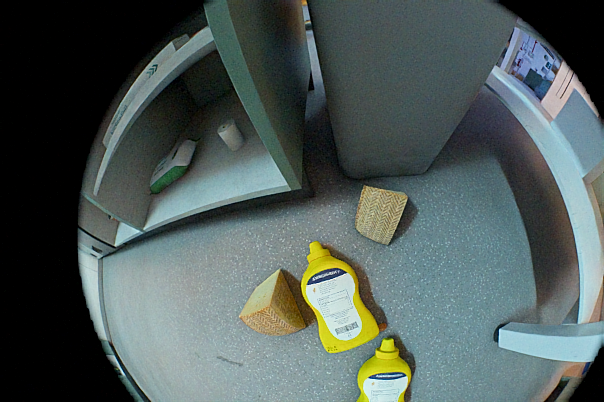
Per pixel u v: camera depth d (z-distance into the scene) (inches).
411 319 11.41
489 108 21.28
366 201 10.84
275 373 9.96
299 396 9.30
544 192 15.21
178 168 9.12
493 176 15.41
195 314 11.08
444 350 10.42
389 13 2.22
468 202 14.27
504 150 17.14
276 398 9.05
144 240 13.47
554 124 7.25
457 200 14.32
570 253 11.86
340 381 9.92
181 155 9.26
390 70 5.23
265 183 9.63
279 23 3.47
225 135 9.06
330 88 6.53
